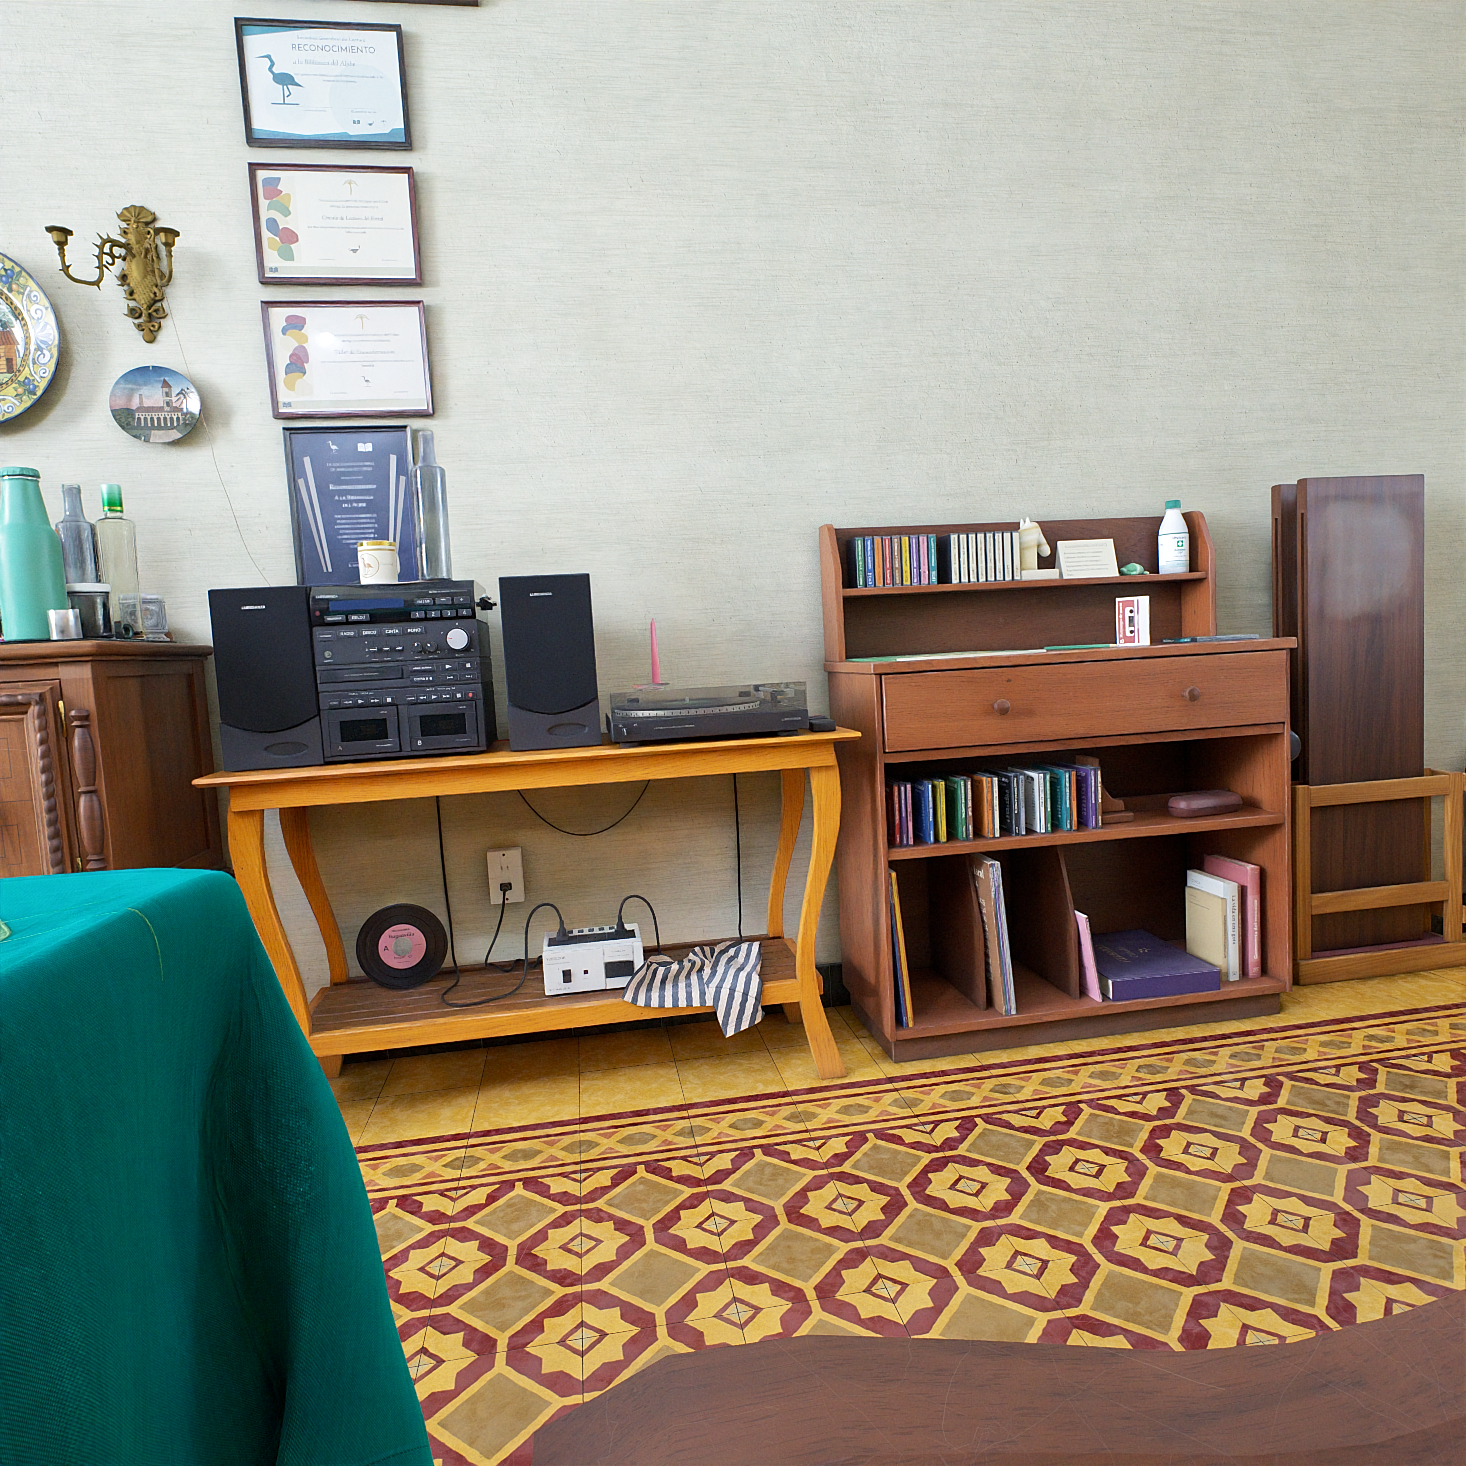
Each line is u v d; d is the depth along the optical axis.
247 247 1.947
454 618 1.734
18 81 1.861
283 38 1.917
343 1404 0.407
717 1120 1.738
